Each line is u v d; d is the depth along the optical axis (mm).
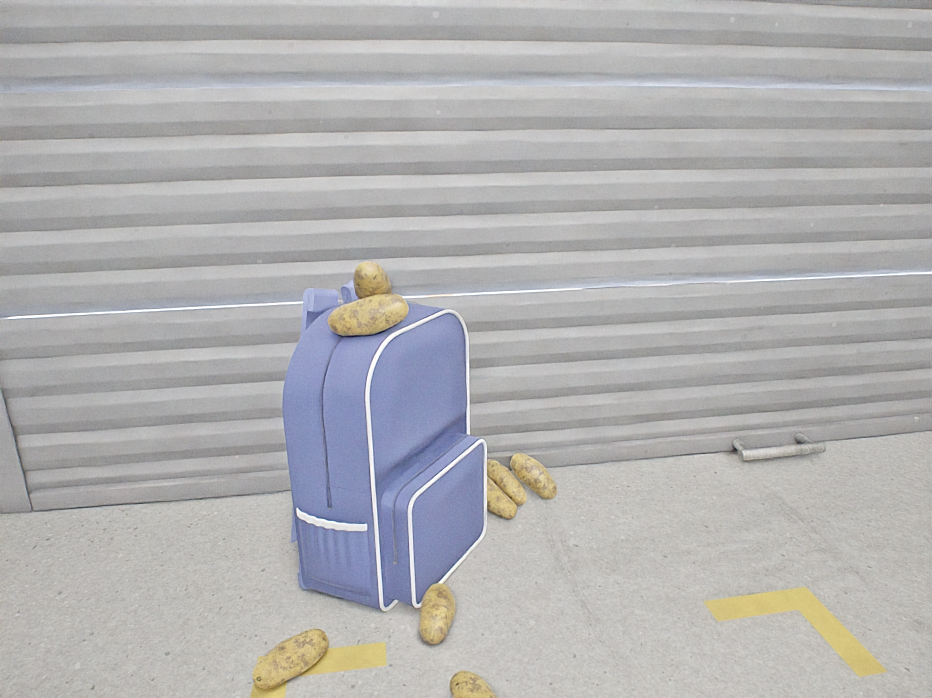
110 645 821
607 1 1034
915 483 1174
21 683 760
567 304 1164
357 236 1077
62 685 758
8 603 894
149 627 852
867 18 1103
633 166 1117
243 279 1070
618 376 1226
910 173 1202
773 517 1080
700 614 866
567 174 1105
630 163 1113
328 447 810
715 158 1131
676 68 1080
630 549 1005
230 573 959
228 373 1107
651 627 845
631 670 777
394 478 852
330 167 1038
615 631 839
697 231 1168
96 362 1068
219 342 1091
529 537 1039
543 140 1076
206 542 1033
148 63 956
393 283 1112
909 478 1191
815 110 1131
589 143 1088
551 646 816
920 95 1157
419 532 838
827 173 1176
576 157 1092
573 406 1232
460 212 1096
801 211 1192
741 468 1240
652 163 1119
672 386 1257
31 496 1102
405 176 1065
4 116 940
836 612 862
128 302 1054
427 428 868
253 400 1129
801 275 1235
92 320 1047
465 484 928
